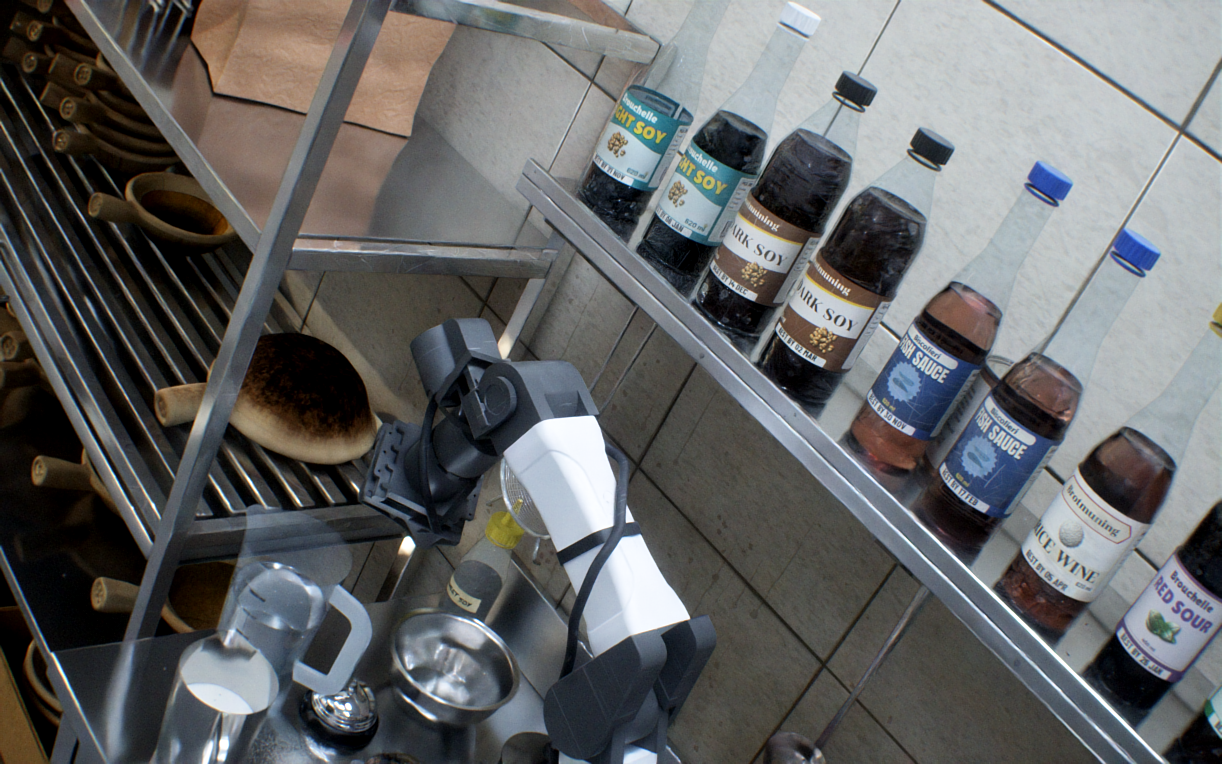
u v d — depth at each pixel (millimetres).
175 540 1379
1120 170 1056
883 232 1016
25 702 1984
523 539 1576
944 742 1191
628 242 1208
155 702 1263
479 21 1189
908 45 1193
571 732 996
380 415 1760
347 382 1619
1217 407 1006
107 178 1950
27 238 1833
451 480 1125
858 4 1229
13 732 1831
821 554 1284
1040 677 892
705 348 1093
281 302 1871
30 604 1677
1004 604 913
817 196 1080
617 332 1460
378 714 1396
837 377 1085
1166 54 1019
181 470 1343
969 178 1157
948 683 1188
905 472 1064
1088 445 1088
